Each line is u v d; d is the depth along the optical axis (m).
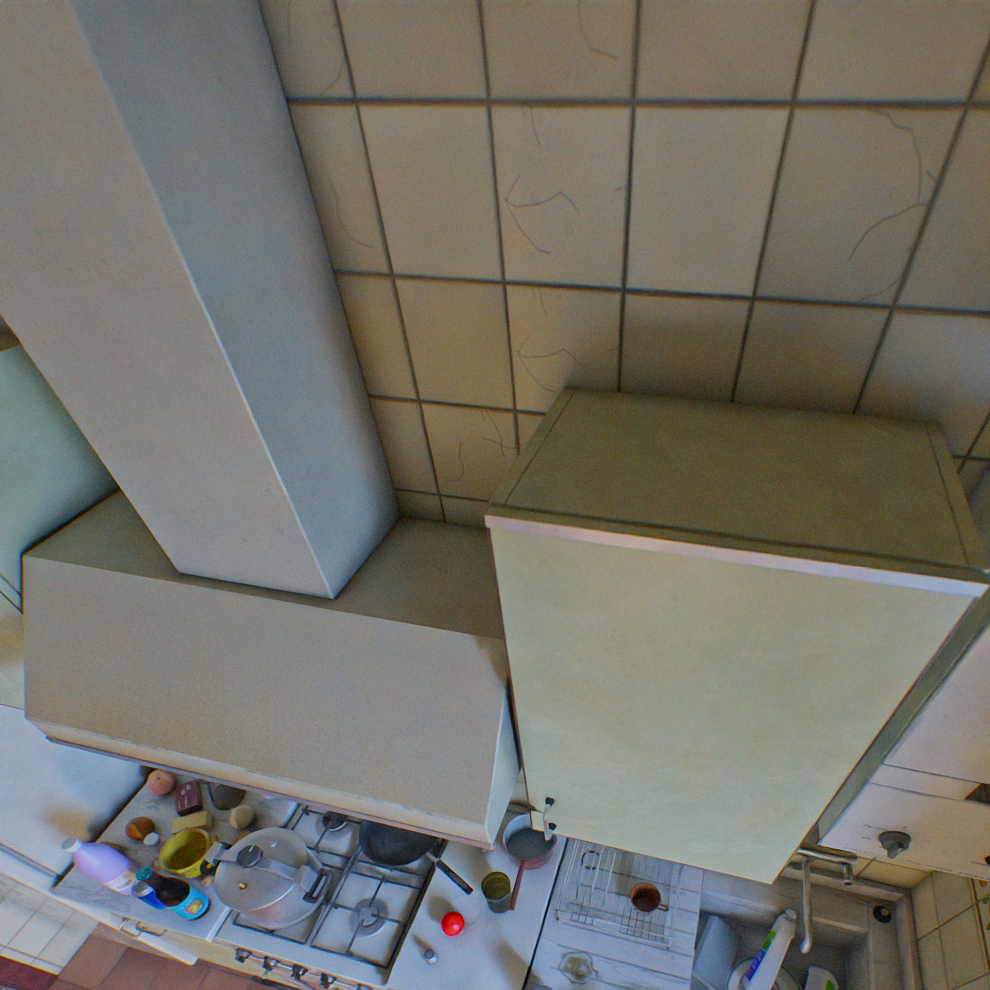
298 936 1.543
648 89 0.527
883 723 0.642
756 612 0.568
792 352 0.658
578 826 1.042
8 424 0.884
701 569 0.546
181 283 0.539
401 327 0.748
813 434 0.656
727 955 1.606
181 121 0.497
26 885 1.576
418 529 0.963
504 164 0.595
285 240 0.631
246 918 1.576
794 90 0.507
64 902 1.685
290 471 0.706
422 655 0.812
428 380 0.793
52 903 1.759
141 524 0.981
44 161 0.488
